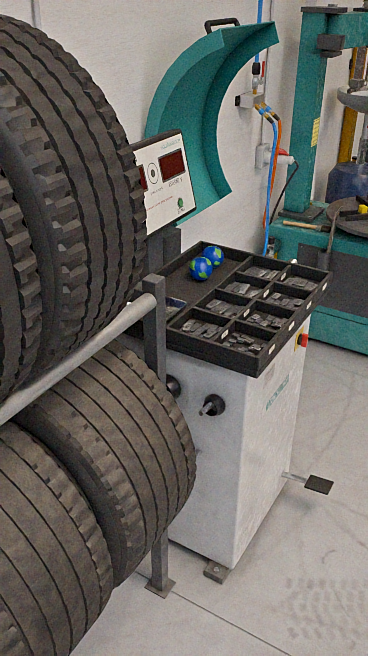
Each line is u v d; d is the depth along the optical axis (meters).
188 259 1.978
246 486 1.793
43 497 1.083
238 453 1.669
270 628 1.800
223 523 1.847
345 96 3.384
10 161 0.778
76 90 0.864
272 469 2.023
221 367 1.554
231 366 1.481
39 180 0.782
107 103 0.907
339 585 1.930
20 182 0.786
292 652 1.736
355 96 3.331
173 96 1.996
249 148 2.781
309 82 2.756
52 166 0.792
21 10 1.419
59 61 0.873
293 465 2.399
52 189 0.791
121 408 1.289
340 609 1.856
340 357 3.074
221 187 2.365
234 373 1.540
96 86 0.907
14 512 1.038
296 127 2.885
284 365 1.788
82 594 1.128
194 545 1.982
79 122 0.848
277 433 1.945
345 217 2.874
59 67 0.865
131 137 1.949
